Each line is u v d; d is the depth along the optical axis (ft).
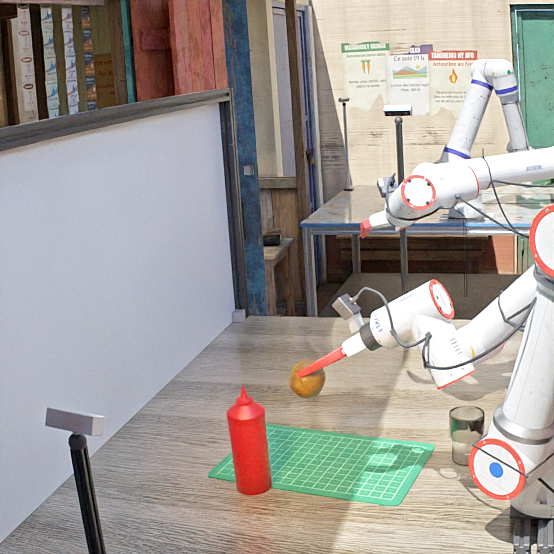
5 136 5.191
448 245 19.484
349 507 5.596
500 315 5.043
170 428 7.047
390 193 6.510
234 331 9.470
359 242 19.388
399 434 6.634
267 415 7.186
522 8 18.659
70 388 6.293
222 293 9.489
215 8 10.305
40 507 5.808
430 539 5.117
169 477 6.189
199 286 8.822
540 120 19.346
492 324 5.100
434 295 5.060
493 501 5.487
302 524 5.428
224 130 9.350
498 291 17.174
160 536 5.379
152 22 9.589
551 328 4.263
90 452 6.582
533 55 18.979
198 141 8.734
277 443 6.623
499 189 17.498
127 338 7.227
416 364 8.091
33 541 5.354
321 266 21.458
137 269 7.405
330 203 17.014
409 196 5.927
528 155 6.552
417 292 5.123
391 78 19.912
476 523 5.241
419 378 7.740
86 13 9.088
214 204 9.213
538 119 19.354
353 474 6.031
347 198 17.465
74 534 5.435
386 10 19.505
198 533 5.395
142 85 9.536
